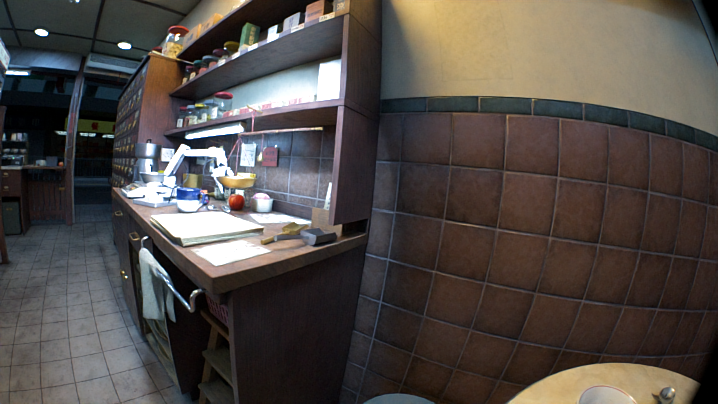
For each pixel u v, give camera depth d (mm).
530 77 469
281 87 1065
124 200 928
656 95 193
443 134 646
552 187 453
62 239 2153
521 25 457
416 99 692
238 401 439
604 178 350
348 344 827
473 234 594
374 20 696
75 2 1210
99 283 1551
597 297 340
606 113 330
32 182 2196
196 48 1330
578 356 341
